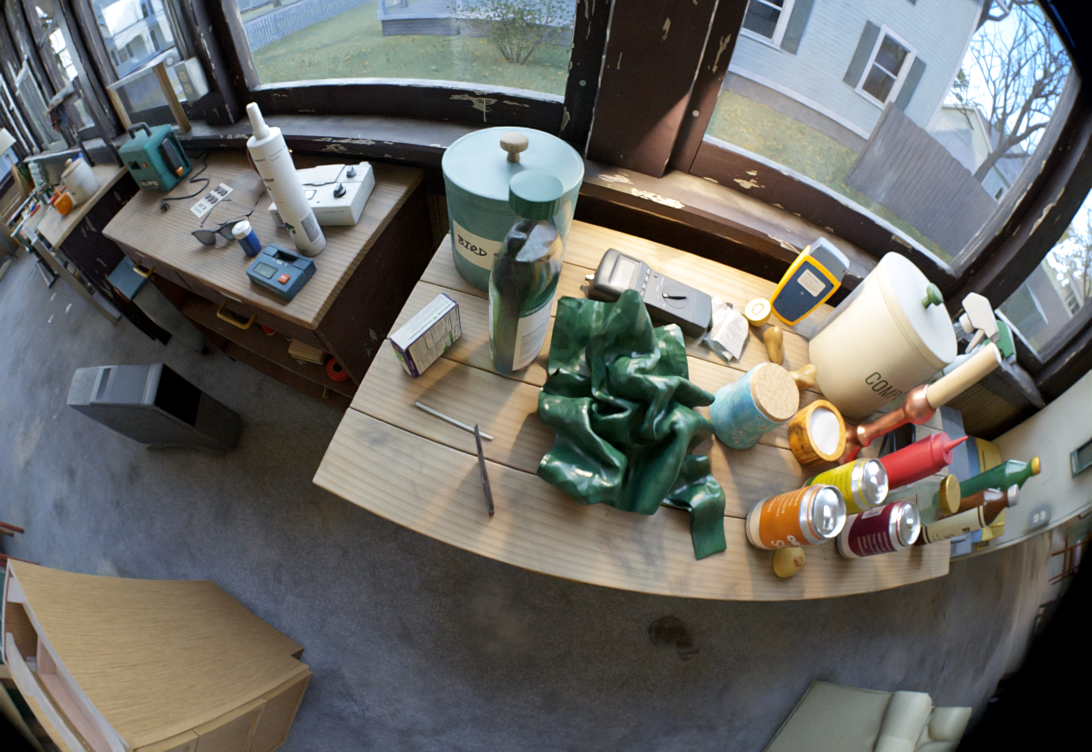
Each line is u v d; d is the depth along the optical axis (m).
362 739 0.557
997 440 0.434
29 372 1.140
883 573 0.234
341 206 0.551
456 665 0.766
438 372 0.443
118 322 1.425
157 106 0.696
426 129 0.632
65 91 0.542
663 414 0.362
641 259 0.557
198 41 0.516
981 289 0.315
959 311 0.389
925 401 0.218
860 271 0.463
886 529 0.207
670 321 0.471
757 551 0.303
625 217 0.629
